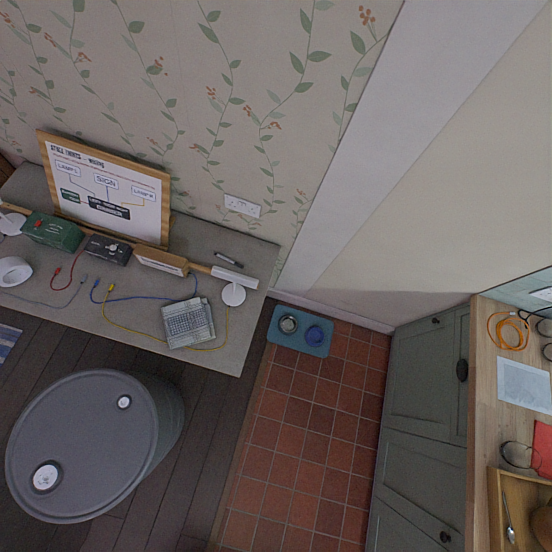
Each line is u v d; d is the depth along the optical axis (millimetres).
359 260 1314
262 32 596
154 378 1435
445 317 1510
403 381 1709
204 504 1597
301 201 1049
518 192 773
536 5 455
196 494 1606
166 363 1809
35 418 1010
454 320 1437
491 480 1006
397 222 1012
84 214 1208
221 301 1233
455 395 1277
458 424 1222
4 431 1559
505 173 734
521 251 975
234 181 1049
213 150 937
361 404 1926
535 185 741
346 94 663
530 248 950
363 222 1052
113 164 1050
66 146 1036
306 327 2037
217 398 1790
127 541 1490
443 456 1235
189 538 1536
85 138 1058
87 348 1762
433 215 934
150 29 650
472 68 550
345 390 1938
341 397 1918
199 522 1566
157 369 1789
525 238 916
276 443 1761
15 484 945
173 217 1316
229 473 1664
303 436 1798
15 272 1120
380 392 1973
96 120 958
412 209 936
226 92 740
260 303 1259
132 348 1805
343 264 1388
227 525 1583
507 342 1229
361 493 1745
